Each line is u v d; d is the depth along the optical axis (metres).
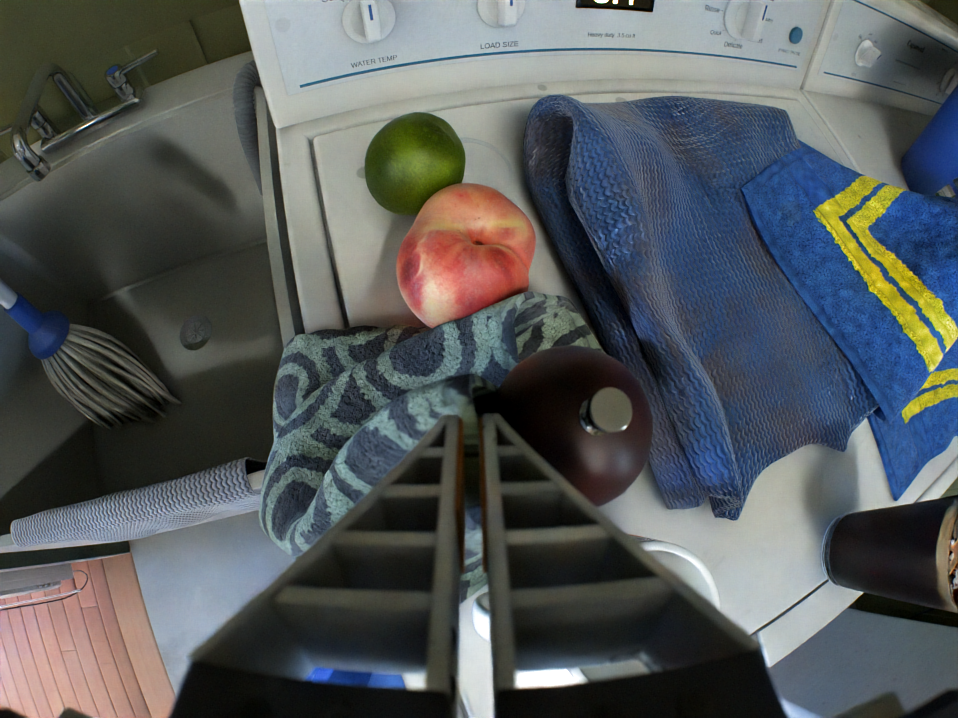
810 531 0.286
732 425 0.287
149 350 0.645
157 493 0.303
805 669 0.903
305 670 0.067
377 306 0.300
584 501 0.078
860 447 0.310
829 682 0.791
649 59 0.386
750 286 0.315
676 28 0.358
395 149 0.255
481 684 0.241
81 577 0.956
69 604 0.922
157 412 0.589
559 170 0.303
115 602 0.955
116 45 0.348
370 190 0.285
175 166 0.484
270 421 0.639
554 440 0.136
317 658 0.068
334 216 0.316
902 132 0.485
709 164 0.318
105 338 0.495
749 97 0.418
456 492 0.083
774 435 0.293
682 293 0.303
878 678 0.686
